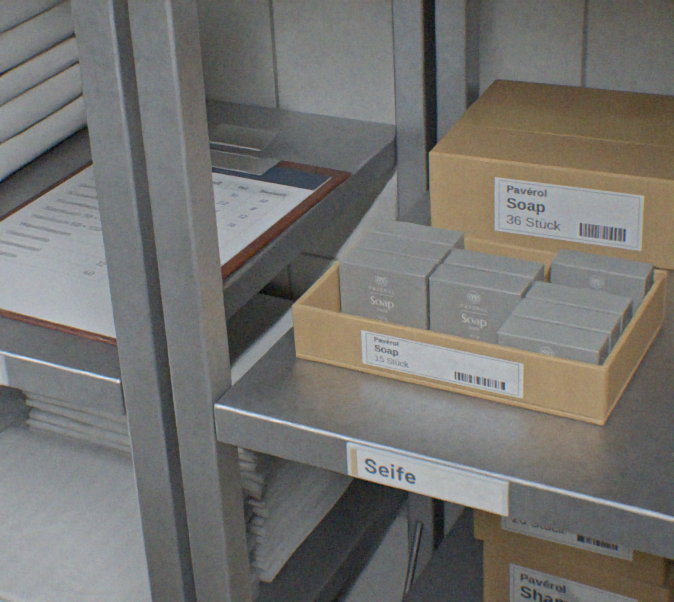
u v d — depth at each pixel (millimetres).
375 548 1602
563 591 1226
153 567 1043
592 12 1213
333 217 1233
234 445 984
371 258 1006
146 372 960
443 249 1011
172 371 948
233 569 1014
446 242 1020
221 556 1003
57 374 1004
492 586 1265
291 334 1016
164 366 965
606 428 888
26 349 1024
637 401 912
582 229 1074
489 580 1264
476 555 1373
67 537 1239
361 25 1326
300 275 1487
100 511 1269
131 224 910
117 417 1368
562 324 911
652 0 1184
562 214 1076
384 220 1058
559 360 885
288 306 1443
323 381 959
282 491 1348
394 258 1004
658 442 871
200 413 952
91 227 1181
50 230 1182
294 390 951
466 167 1094
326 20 1342
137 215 906
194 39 853
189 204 881
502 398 919
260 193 1217
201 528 1000
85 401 1002
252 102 1423
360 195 1274
